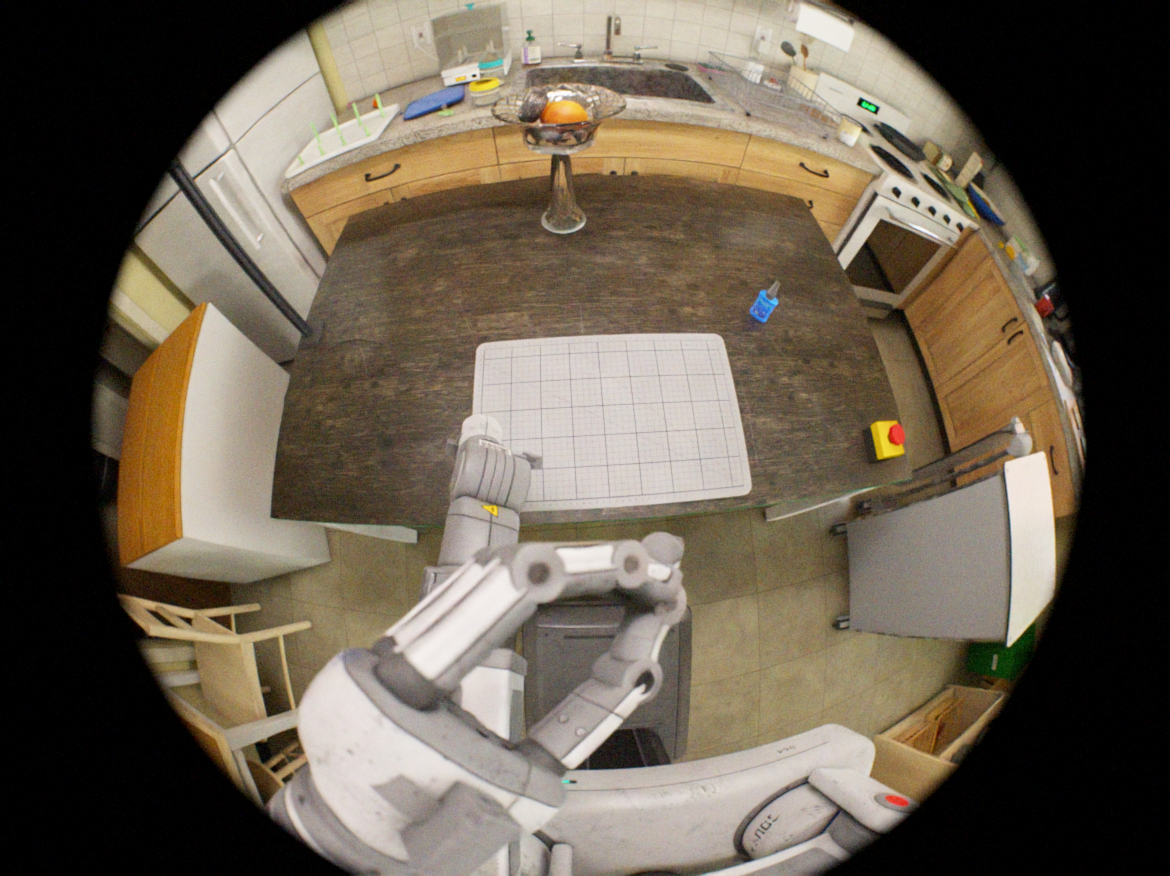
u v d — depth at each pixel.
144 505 0.485
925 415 1.445
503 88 0.762
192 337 0.652
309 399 0.653
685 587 1.229
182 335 0.660
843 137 0.732
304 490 0.595
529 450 0.623
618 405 0.649
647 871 0.198
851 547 1.150
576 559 0.116
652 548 0.152
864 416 0.654
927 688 0.990
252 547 0.780
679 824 0.228
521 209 0.807
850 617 1.082
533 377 0.663
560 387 0.658
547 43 0.821
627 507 0.600
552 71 0.857
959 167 0.907
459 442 0.465
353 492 0.598
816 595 1.204
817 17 0.415
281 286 0.993
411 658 0.080
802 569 1.238
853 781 0.183
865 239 1.038
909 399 1.470
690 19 0.685
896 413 0.658
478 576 0.103
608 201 0.817
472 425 0.470
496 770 0.074
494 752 0.080
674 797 0.247
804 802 0.196
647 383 0.662
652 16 0.693
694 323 0.706
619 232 0.781
